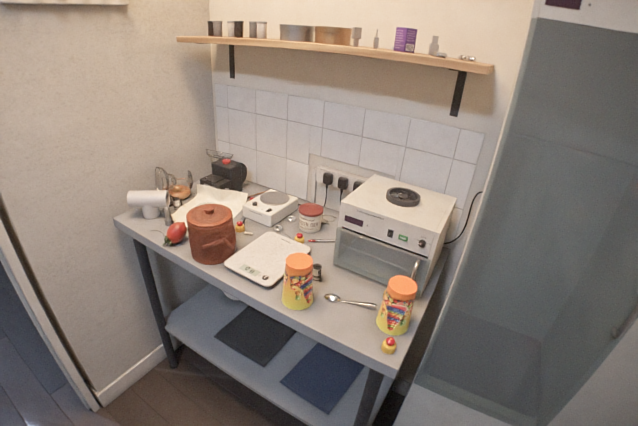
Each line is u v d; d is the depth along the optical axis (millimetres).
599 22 422
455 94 901
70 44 845
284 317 807
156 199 1103
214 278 905
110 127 1039
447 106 930
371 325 786
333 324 782
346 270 966
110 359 1293
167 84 1177
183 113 1284
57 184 938
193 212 936
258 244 1021
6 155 788
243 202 1271
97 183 1057
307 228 1120
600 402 993
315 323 782
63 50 834
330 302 847
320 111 1147
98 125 1001
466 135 928
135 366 1414
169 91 1195
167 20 1086
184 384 1466
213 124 1441
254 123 1320
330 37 878
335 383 1221
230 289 884
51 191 927
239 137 1392
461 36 835
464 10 804
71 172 967
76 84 899
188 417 1325
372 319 803
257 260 951
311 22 1037
